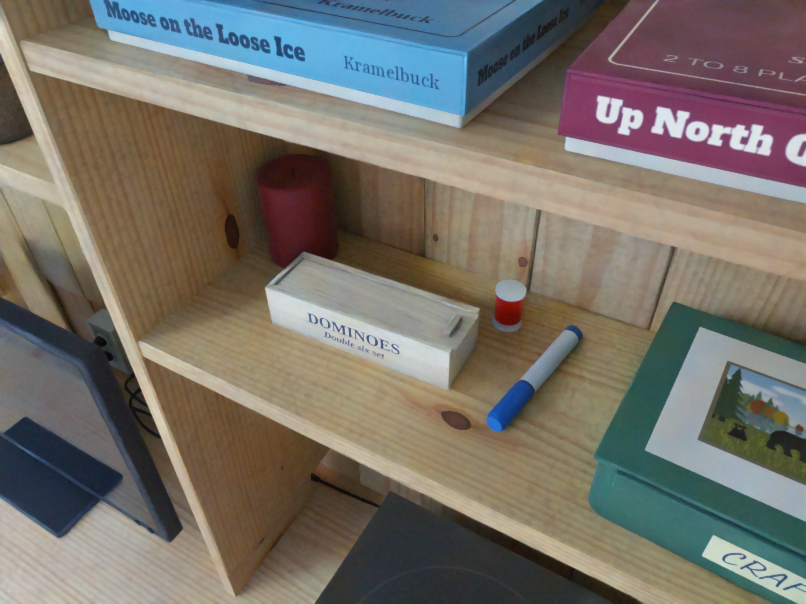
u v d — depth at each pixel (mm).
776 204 265
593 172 288
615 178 284
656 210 273
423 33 313
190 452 747
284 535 1028
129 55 411
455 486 491
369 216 718
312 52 341
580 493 484
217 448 792
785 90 254
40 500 1068
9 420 1019
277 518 991
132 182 555
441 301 582
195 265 656
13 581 982
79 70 421
